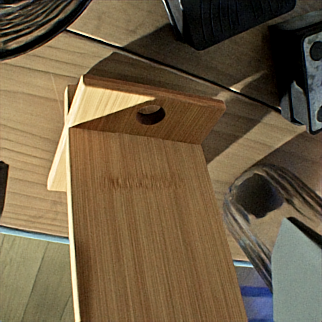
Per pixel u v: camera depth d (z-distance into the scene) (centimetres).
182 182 20.1
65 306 177.2
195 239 18.3
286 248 9.2
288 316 8.4
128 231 17.2
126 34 21.2
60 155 21.1
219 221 19.5
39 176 23.8
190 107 19.7
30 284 164.4
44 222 25.5
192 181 20.4
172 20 21.1
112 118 19.4
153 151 20.6
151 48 22.0
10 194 23.7
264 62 24.6
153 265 16.6
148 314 15.2
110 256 16.1
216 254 18.2
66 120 20.2
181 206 19.1
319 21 22.0
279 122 27.4
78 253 15.6
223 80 24.4
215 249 18.3
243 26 20.4
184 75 23.5
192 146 21.9
